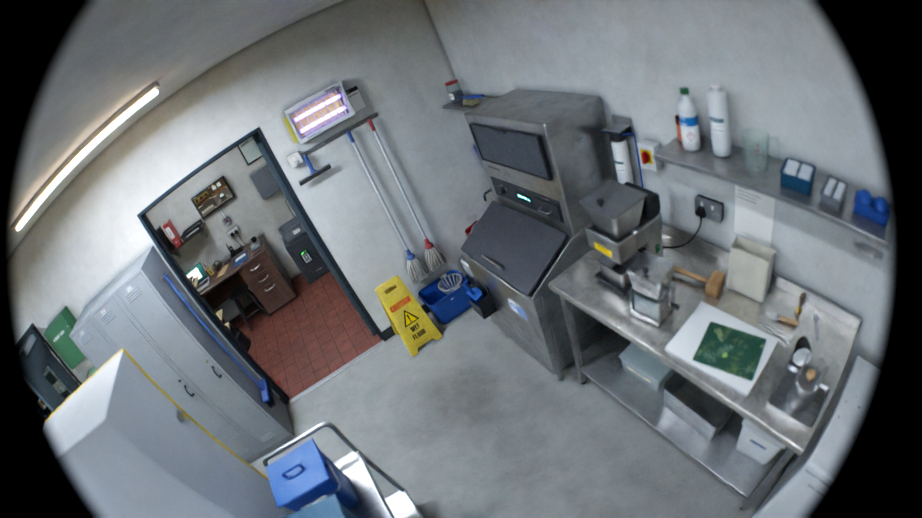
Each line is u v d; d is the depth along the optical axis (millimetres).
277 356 3821
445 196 3263
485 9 2104
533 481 2011
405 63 2709
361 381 3161
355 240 3027
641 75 1505
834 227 956
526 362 2757
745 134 1191
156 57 998
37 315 1768
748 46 952
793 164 954
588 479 1890
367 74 2614
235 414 2530
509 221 2377
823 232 1018
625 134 1750
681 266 1707
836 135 792
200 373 2302
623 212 1483
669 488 1627
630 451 1920
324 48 2399
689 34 1153
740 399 1081
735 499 1364
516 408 2478
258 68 2237
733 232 1502
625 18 1370
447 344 3181
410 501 1933
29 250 1631
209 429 2453
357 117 2701
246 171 4320
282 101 2406
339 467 1698
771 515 1014
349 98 2618
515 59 2198
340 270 3047
